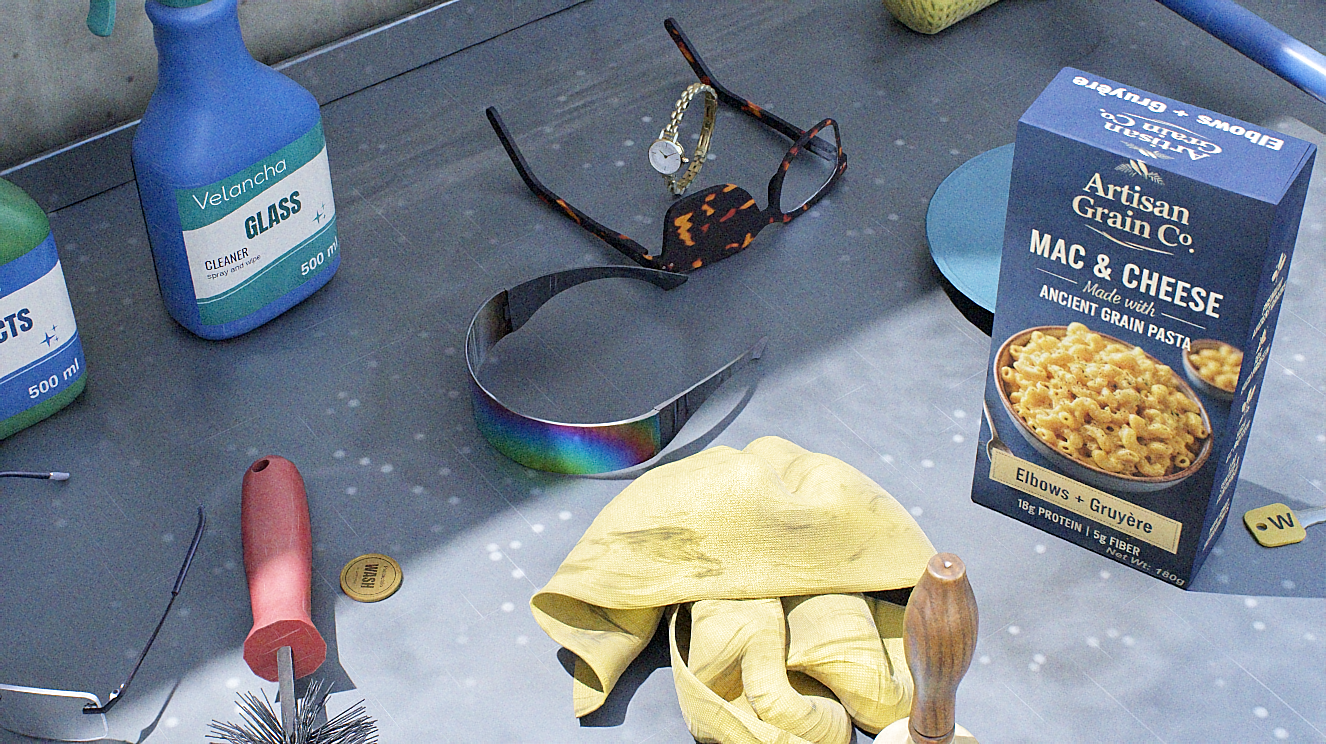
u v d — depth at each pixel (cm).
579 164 114.0
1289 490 95.3
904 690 85.6
